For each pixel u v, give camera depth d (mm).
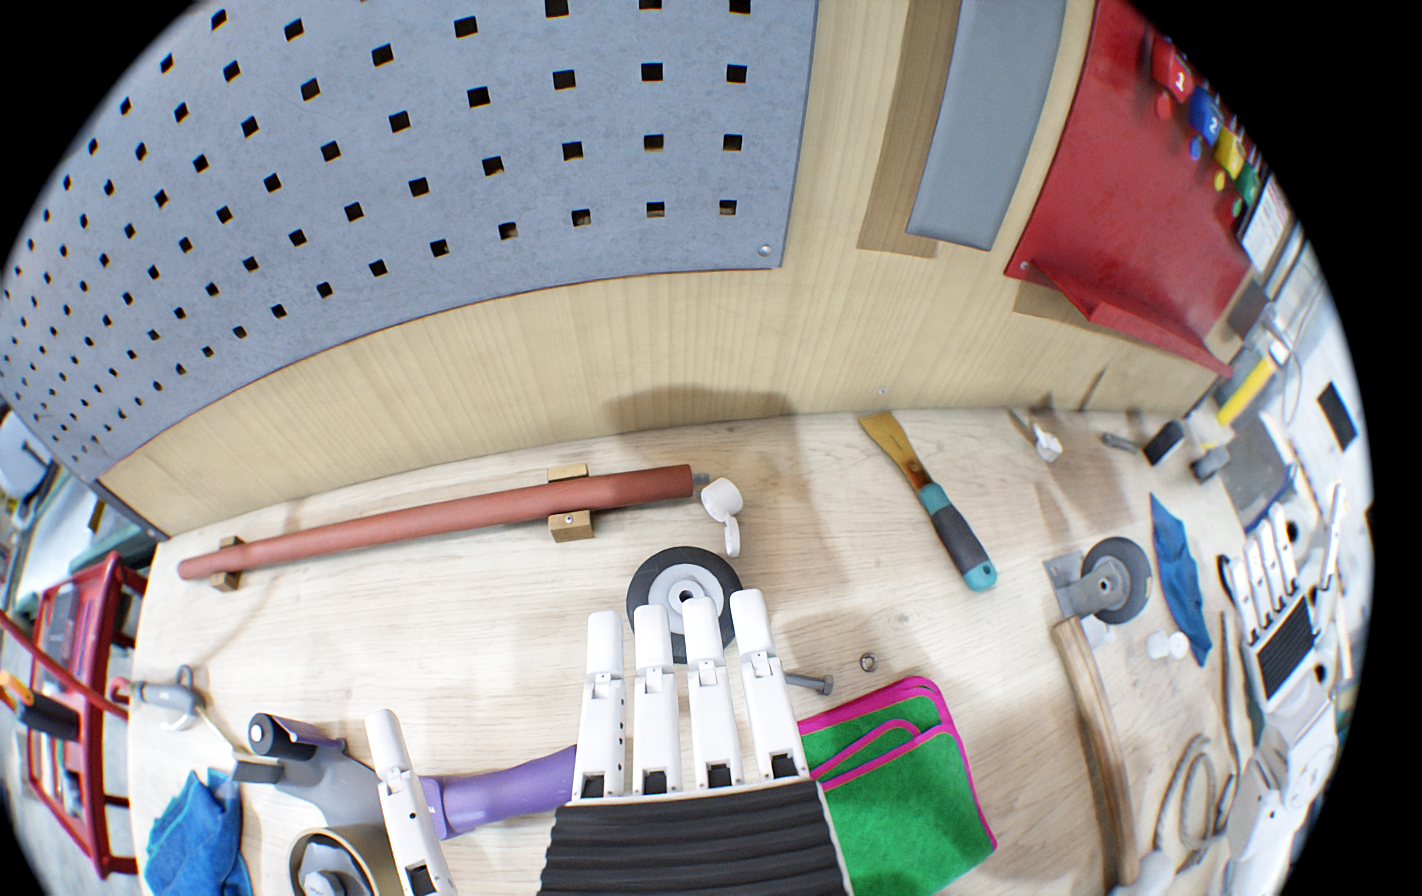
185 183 75
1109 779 193
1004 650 276
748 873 83
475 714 267
